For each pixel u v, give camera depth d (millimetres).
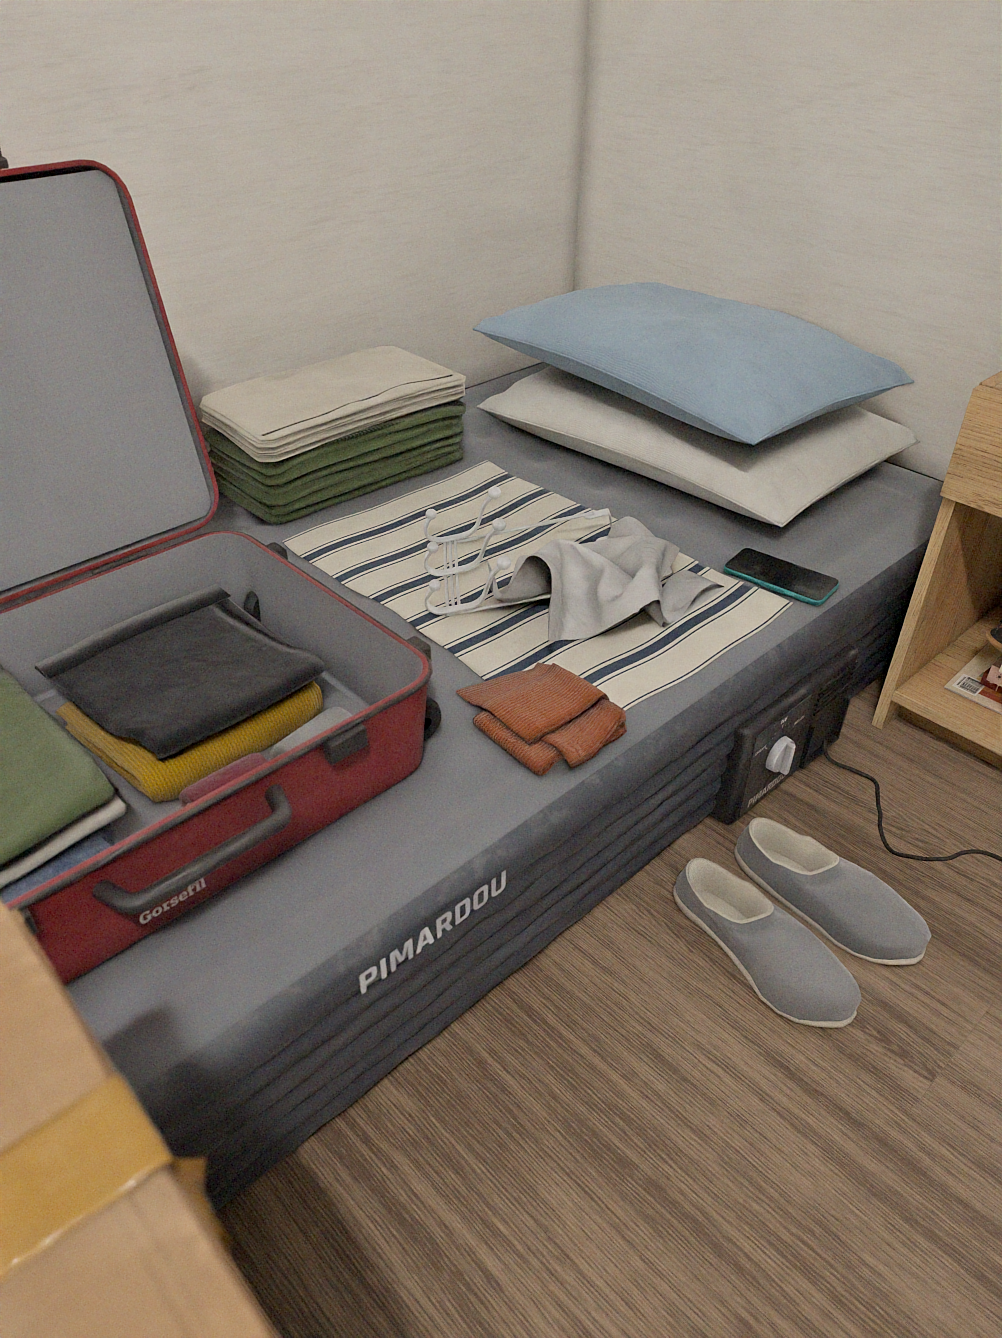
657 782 1169
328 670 1191
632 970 1190
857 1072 1085
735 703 1220
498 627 1303
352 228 1696
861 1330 886
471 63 1711
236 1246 941
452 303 1924
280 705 1076
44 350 1069
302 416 1495
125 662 1098
